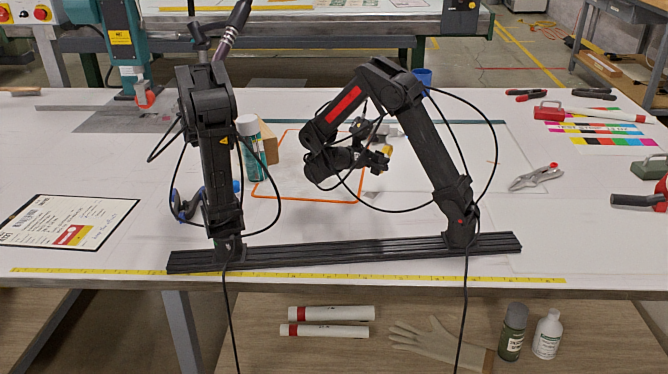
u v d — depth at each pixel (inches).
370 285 40.85
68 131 68.48
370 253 42.94
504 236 44.72
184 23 123.10
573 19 246.85
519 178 54.08
